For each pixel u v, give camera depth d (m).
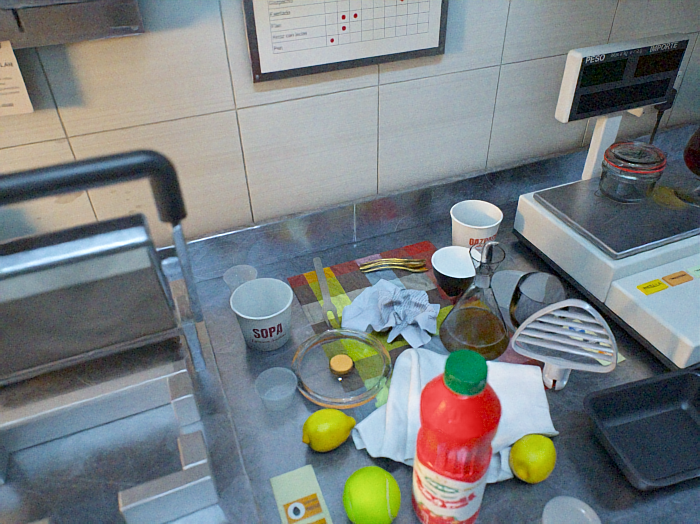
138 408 0.639
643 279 0.857
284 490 0.667
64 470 0.586
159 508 0.521
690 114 1.292
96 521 0.541
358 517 0.596
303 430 0.698
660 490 0.658
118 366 0.703
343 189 1.031
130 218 0.473
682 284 0.846
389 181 1.062
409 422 0.716
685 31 1.137
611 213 0.936
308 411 0.762
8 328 0.477
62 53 0.731
